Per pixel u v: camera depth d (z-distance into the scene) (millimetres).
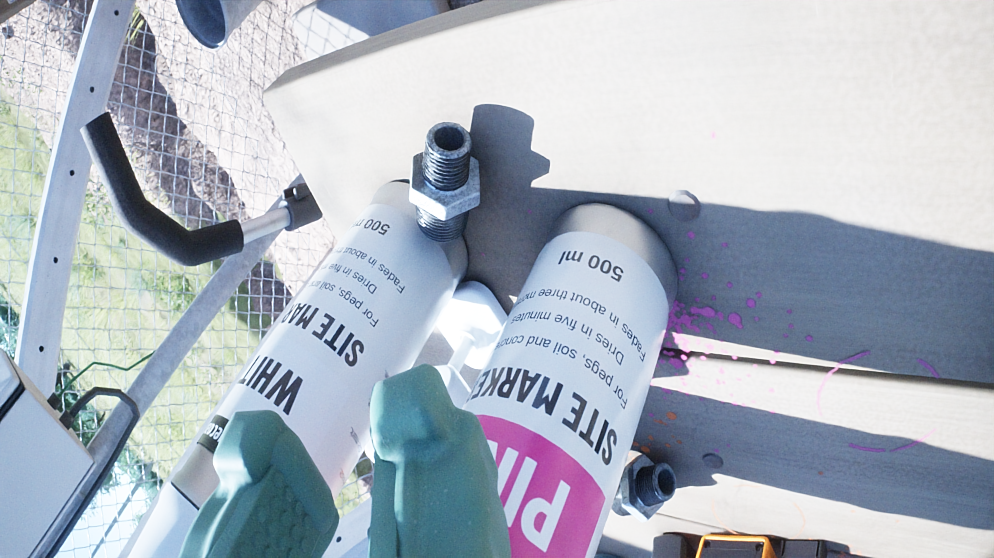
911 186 152
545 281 212
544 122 221
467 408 192
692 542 381
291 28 1387
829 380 223
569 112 212
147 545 180
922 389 196
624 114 200
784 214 188
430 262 271
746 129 177
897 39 130
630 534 422
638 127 200
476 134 243
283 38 1427
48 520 594
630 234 220
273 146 1786
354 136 285
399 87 248
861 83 144
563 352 187
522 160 239
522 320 205
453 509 89
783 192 183
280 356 227
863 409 221
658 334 214
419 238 270
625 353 194
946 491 220
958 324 169
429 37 224
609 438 180
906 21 125
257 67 1563
